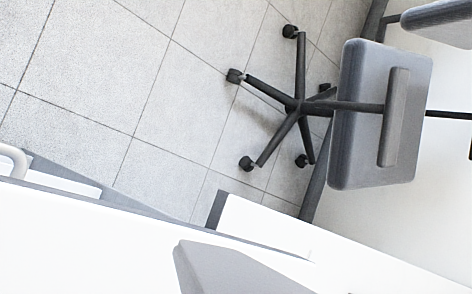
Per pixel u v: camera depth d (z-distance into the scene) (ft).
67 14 3.728
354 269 2.815
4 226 0.808
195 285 0.192
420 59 4.690
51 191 0.880
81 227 0.903
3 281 0.824
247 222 2.058
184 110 4.675
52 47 3.685
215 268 0.209
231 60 5.024
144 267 1.025
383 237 5.446
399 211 5.418
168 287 1.084
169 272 1.078
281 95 5.125
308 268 1.490
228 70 5.016
